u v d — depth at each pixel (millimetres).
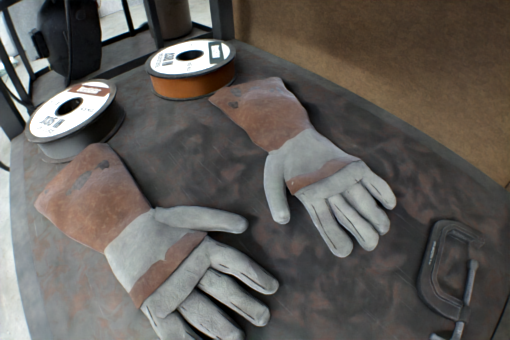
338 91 514
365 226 280
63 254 280
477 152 408
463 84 377
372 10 450
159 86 499
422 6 365
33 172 383
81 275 262
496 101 336
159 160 390
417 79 452
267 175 335
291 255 280
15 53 1624
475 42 321
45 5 584
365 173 318
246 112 424
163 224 291
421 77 443
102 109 403
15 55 1636
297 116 416
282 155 363
